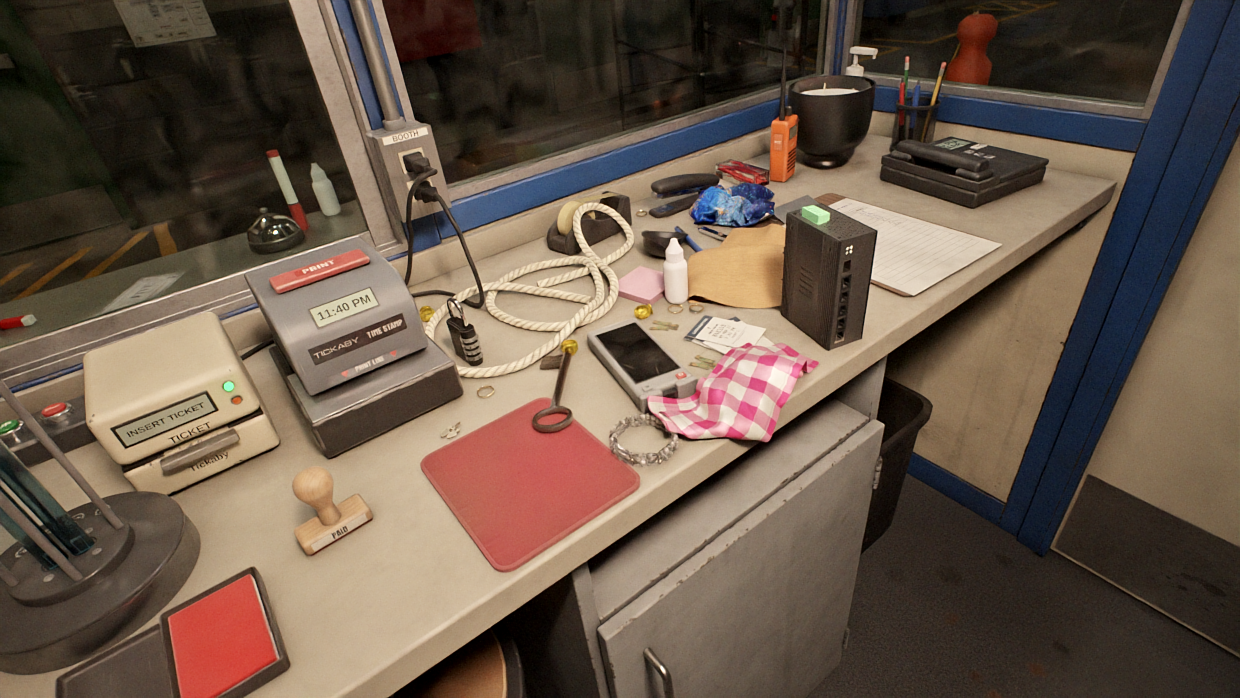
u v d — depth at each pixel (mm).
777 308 835
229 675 457
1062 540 1475
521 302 909
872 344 754
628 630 679
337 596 522
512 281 966
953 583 1471
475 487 606
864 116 1170
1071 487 1377
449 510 590
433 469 631
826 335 737
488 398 727
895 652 1349
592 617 662
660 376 697
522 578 526
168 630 501
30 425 473
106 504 532
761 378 675
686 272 844
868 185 1162
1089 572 1464
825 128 1171
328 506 557
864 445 875
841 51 1399
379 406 667
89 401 588
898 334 786
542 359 774
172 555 534
